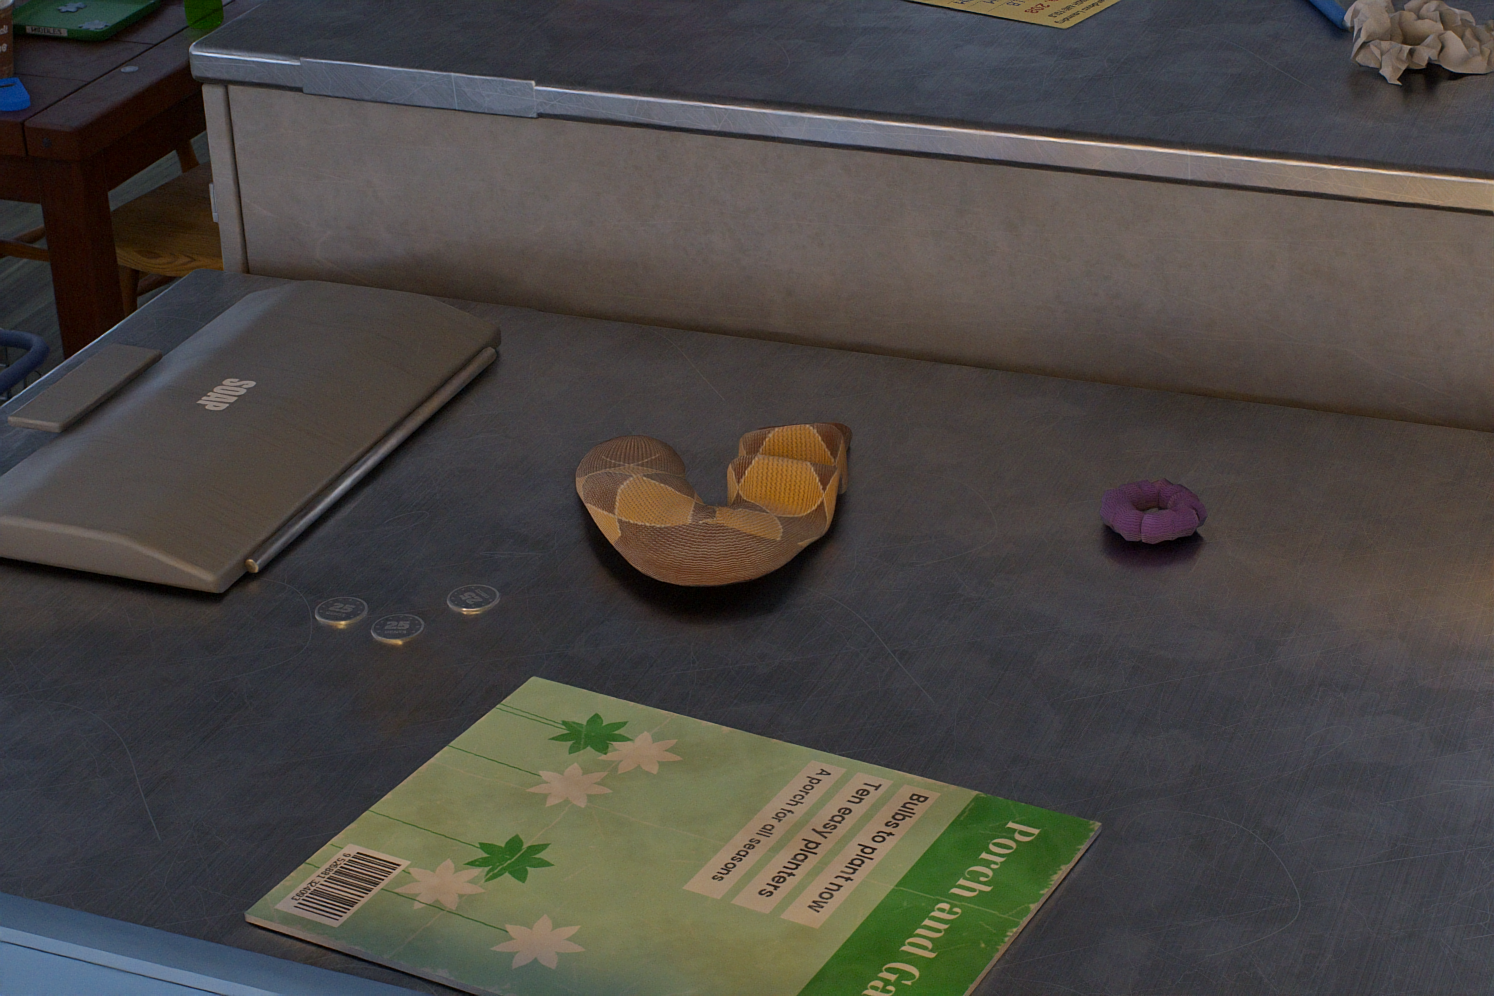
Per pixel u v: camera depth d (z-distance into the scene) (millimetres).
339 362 1573
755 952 1125
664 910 1151
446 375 1590
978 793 1219
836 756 1249
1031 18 1721
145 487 1445
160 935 823
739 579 1373
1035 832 1192
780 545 1396
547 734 1271
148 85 4353
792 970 1114
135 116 4328
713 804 1218
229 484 1456
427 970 1121
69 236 4309
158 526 1413
